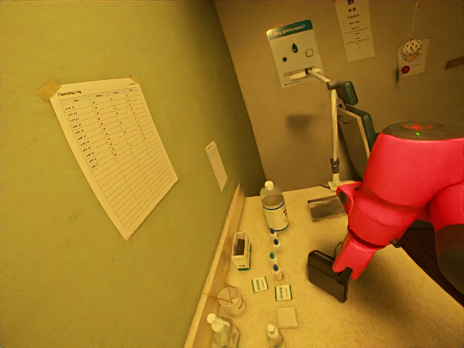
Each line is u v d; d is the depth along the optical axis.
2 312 0.138
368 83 1.406
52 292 0.158
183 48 0.656
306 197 0.809
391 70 1.305
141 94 0.388
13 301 0.141
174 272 0.357
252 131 1.844
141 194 0.332
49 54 0.198
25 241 0.148
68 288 0.169
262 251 0.611
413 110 1.371
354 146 1.284
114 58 0.320
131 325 0.222
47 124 0.187
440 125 0.152
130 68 0.365
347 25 1.268
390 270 0.381
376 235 0.205
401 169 0.159
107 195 0.259
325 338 0.313
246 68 1.631
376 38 1.244
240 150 1.182
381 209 0.192
